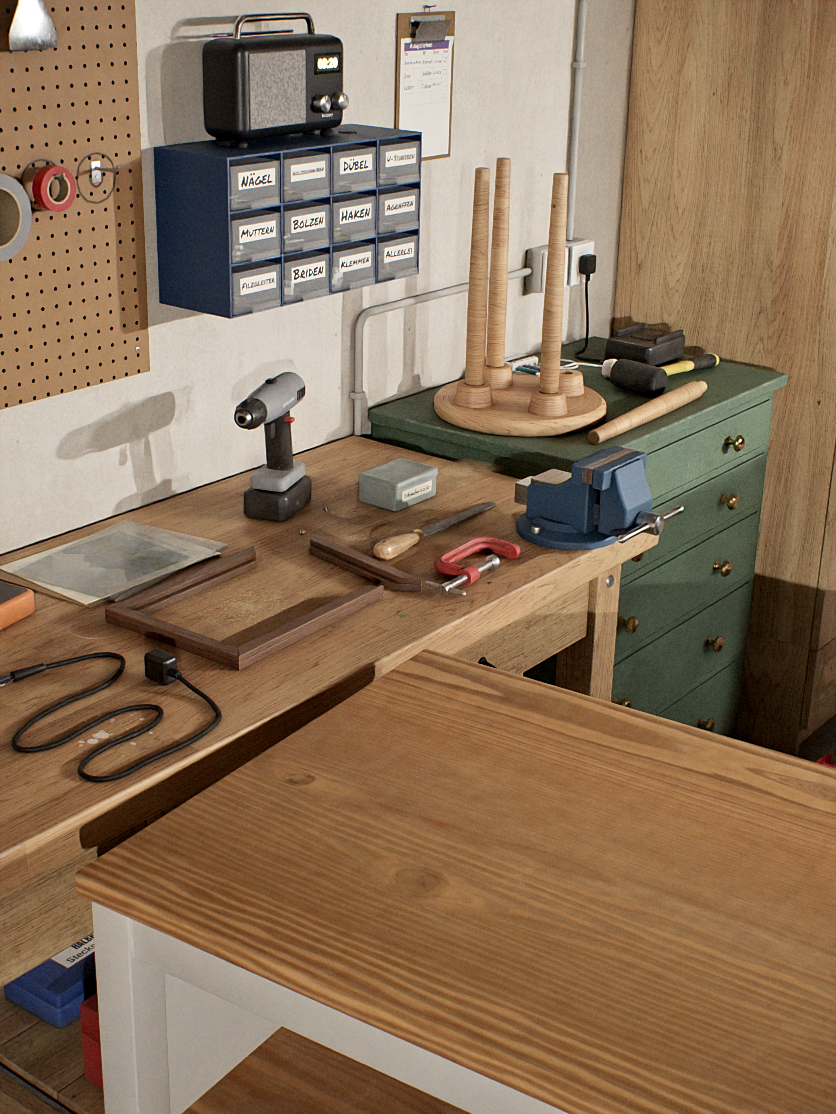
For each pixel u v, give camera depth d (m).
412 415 2.909
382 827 1.612
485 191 2.738
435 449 2.879
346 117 2.723
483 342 2.837
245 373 2.682
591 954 1.421
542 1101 1.277
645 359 3.228
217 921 1.454
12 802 1.685
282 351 2.742
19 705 1.893
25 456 2.350
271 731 1.889
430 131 2.906
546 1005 1.352
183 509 2.534
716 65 3.272
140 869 1.531
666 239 3.457
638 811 1.653
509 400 2.908
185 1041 1.659
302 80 2.440
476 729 1.814
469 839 1.595
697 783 1.710
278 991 1.439
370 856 1.561
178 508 2.538
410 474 2.574
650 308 3.530
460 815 1.637
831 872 1.554
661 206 3.442
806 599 3.491
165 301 2.460
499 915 1.473
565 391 2.940
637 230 3.495
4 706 1.889
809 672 3.540
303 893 1.499
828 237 3.226
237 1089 1.719
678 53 3.317
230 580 2.266
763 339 3.380
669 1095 1.251
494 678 1.938
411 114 2.851
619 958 1.416
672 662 3.196
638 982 1.384
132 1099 1.603
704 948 1.433
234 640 2.077
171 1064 1.647
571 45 3.203
